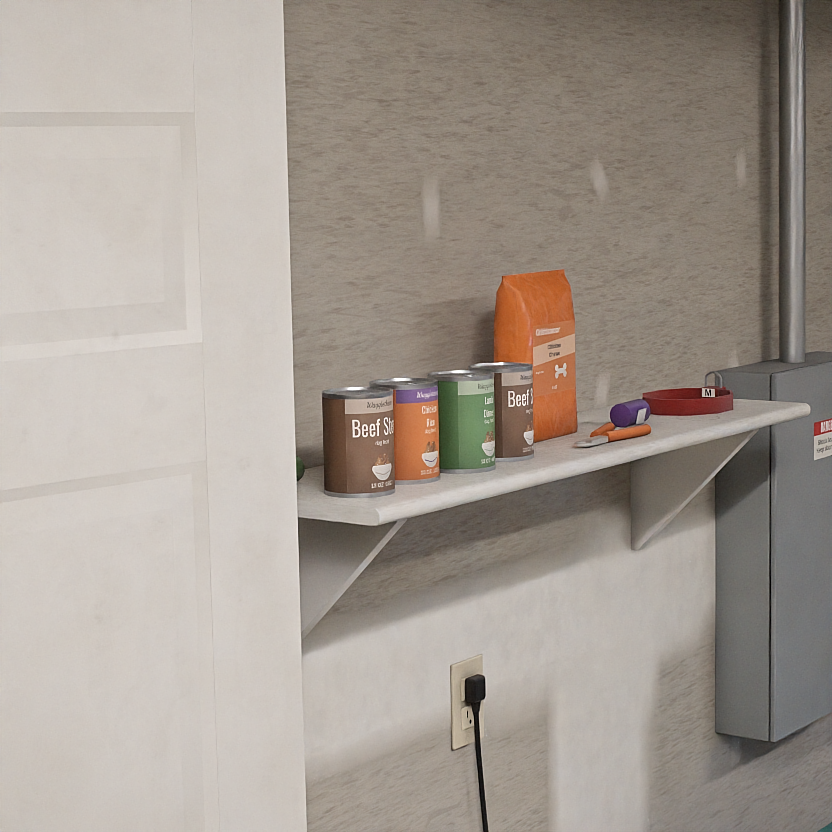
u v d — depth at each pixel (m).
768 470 3.060
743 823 3.269
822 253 3.382
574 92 2.730
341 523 2.175
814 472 3.159
